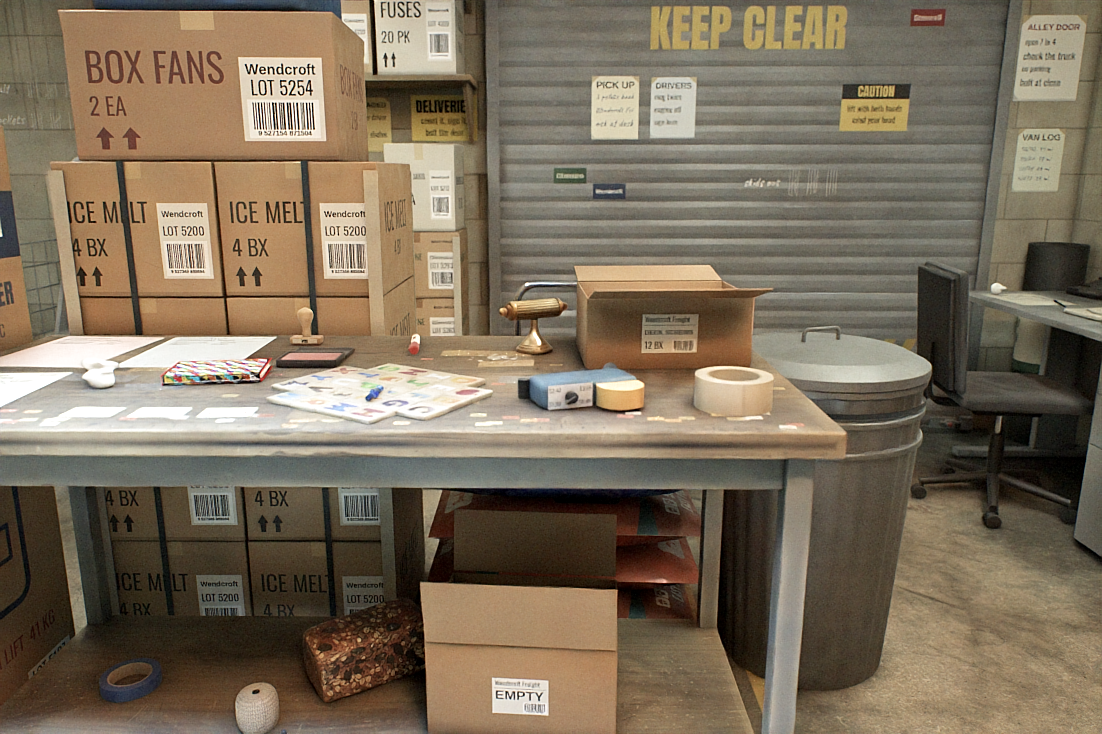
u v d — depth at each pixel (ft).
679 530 6.378
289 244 5.828
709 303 4.781
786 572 3.937
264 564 6.403
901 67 11.949
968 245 12.443
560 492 6.378
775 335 6.964
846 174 12.258
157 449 3.734
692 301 4.774
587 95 12.081
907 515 9.902
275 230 5.808
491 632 4.665
